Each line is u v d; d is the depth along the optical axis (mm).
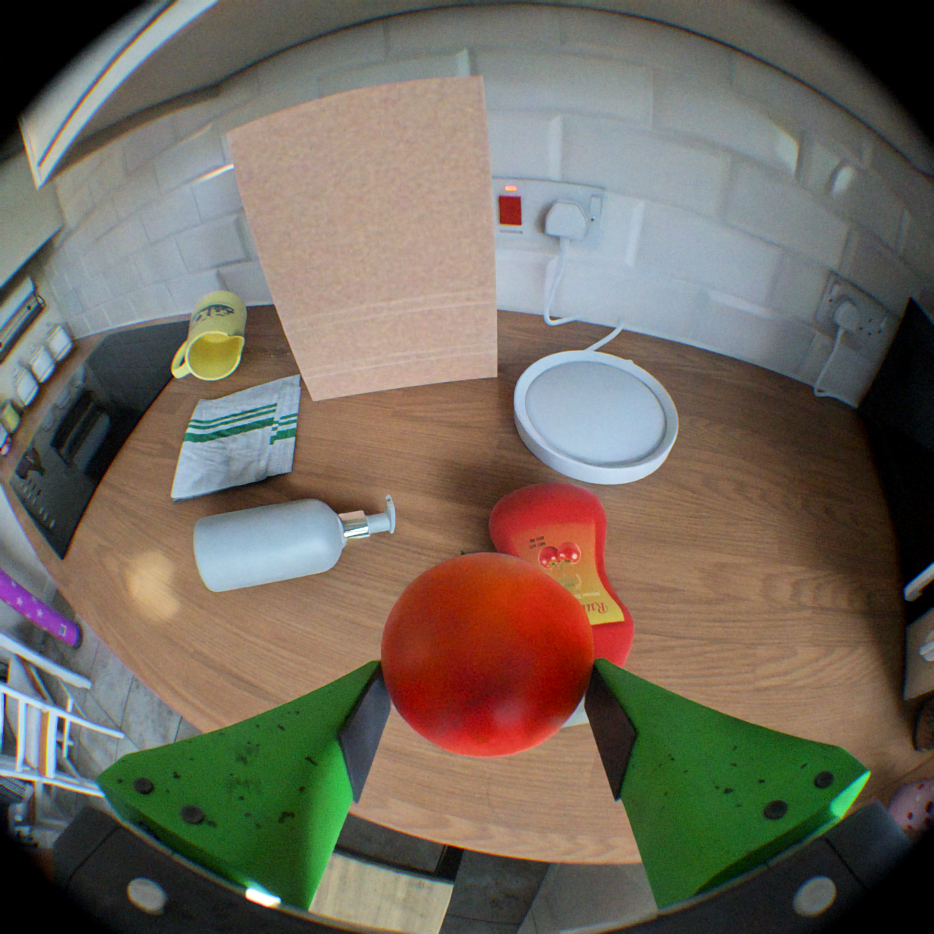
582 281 467
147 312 689
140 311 689
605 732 81
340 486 377
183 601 310
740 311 412
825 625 251
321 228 285
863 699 189
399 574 323
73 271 567
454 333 398
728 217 318
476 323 391
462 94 198
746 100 167
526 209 397
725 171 270
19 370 536
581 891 388
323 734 66
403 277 339
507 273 489
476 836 200
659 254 398
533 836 197
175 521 364
